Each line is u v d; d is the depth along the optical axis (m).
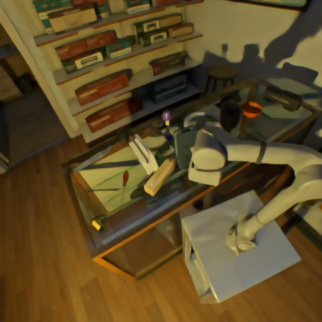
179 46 2.477
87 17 1.540
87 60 1.797
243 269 0.653
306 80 1.414
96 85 2.033
